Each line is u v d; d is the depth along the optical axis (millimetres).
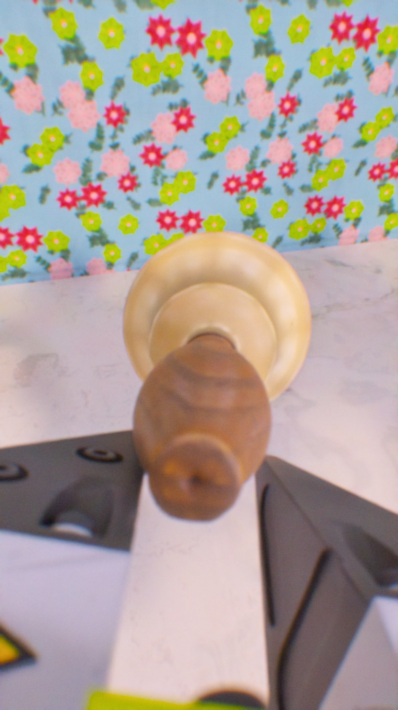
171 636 241
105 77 402
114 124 425
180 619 247
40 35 375
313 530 73
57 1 365
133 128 431
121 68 401
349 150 494
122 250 498
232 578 263
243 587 260
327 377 388
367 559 72
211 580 262
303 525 78
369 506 91
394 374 391
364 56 443
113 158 442
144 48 397
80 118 416
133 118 426
